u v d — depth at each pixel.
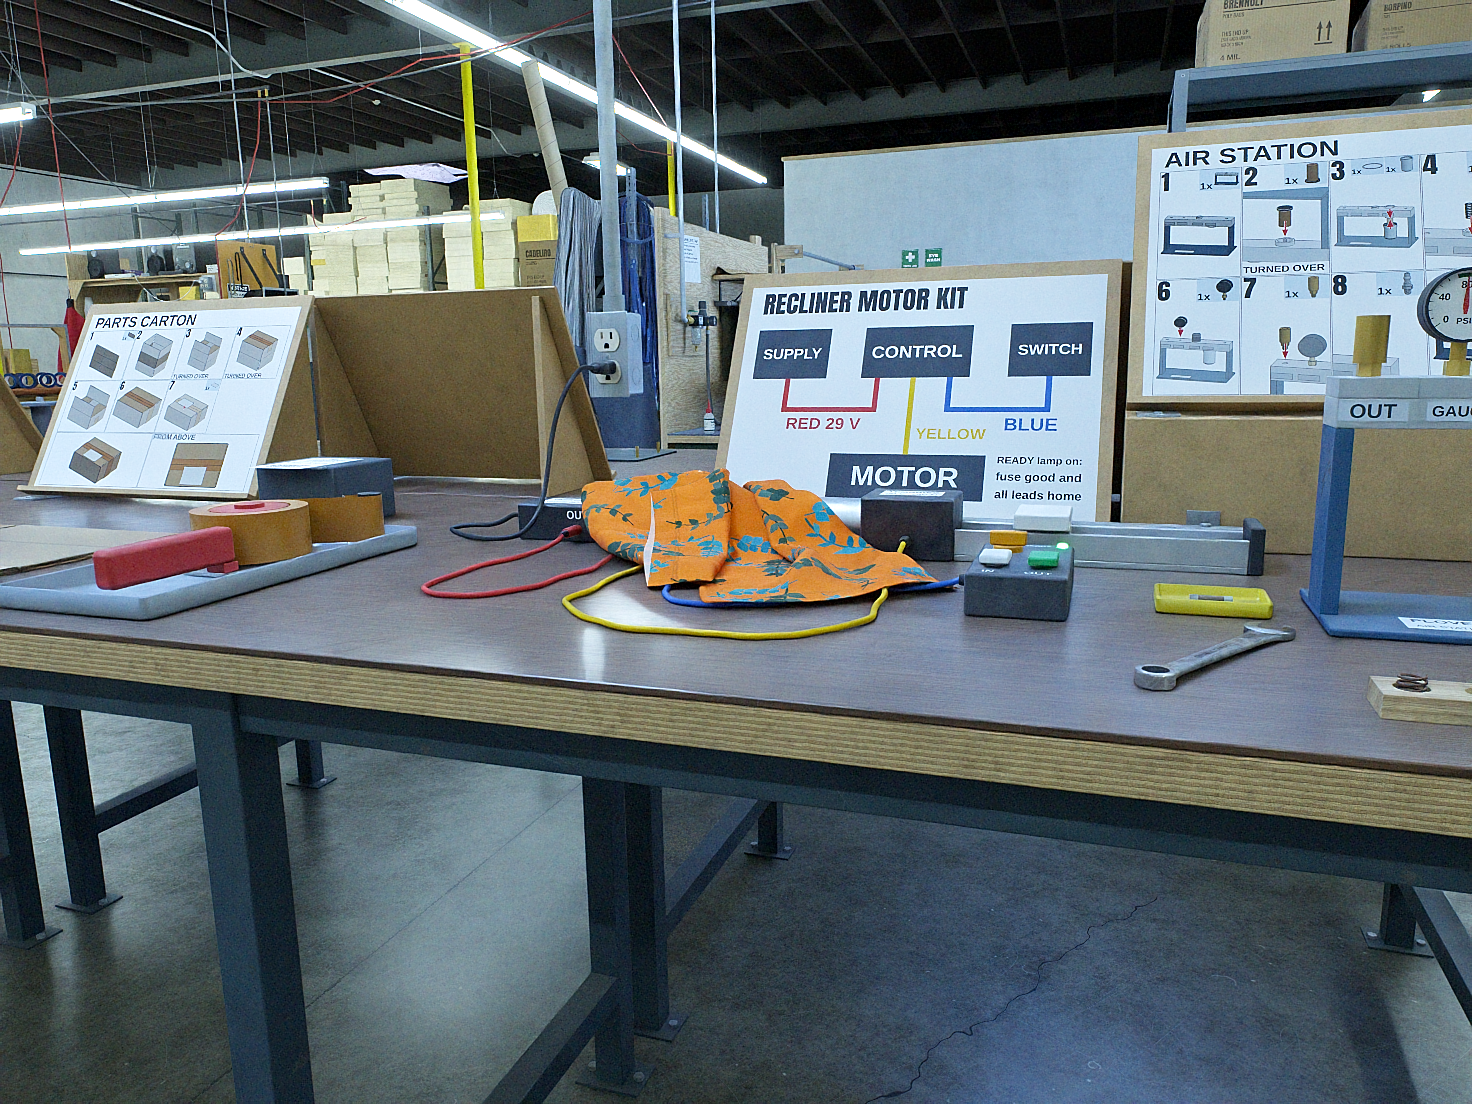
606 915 1.488
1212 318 1.058
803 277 1.296
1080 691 0.615
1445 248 1.008
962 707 0.591
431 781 2.660
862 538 1.017
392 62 14.006
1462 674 0.633
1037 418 1.146
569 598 0.861
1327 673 0.640
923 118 17.474
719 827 1.969
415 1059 1.606
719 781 0.684
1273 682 0.625
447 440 1.693
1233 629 0.742
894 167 10.726
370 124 17.227
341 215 18.054
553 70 9.141
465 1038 1.654
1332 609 0.752
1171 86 14.712
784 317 1.286
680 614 0.814
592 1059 1.591
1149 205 1.117
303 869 2.213
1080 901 2.027
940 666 0.668
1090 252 10.246
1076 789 0.560
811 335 1.267
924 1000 1.728
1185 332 1.062
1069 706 0.590
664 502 1.074
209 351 1.582
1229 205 1.089
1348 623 0.730
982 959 1.841
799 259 11.226
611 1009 1.485
